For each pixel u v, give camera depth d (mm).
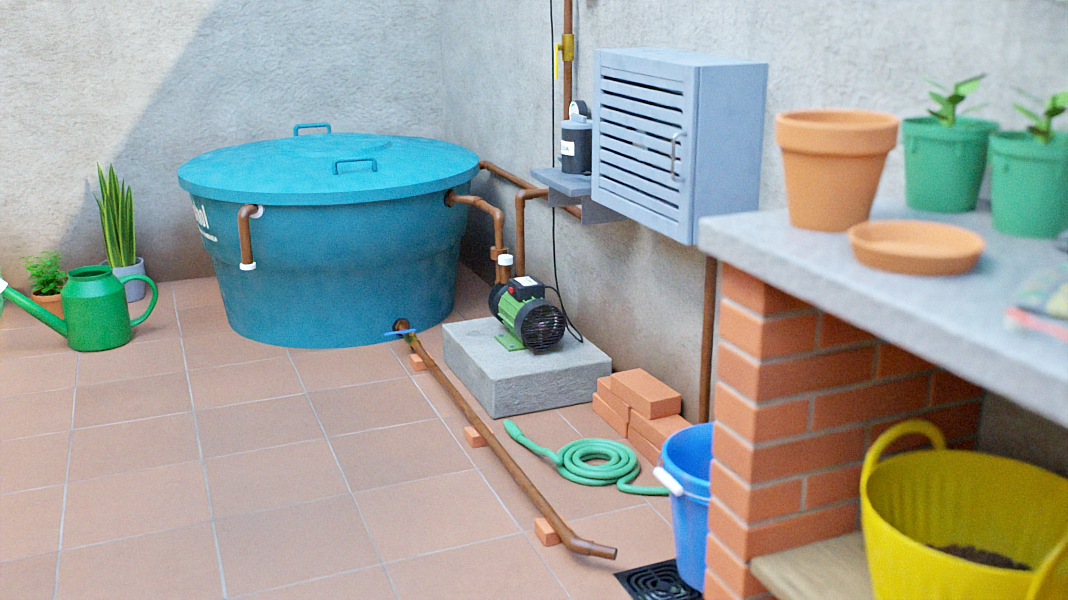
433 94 3908
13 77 3338
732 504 1410
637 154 2098
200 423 2565
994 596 1123
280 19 3608
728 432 1399
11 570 1940
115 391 2762
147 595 1860
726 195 1948
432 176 2976
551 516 2016
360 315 3037
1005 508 1363
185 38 3505
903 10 1550
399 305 3090
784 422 1352
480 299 3511
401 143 3322
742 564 1411
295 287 2973
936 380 1441
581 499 2187
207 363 2954
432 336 3161
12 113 3368
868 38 1631
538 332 2678
